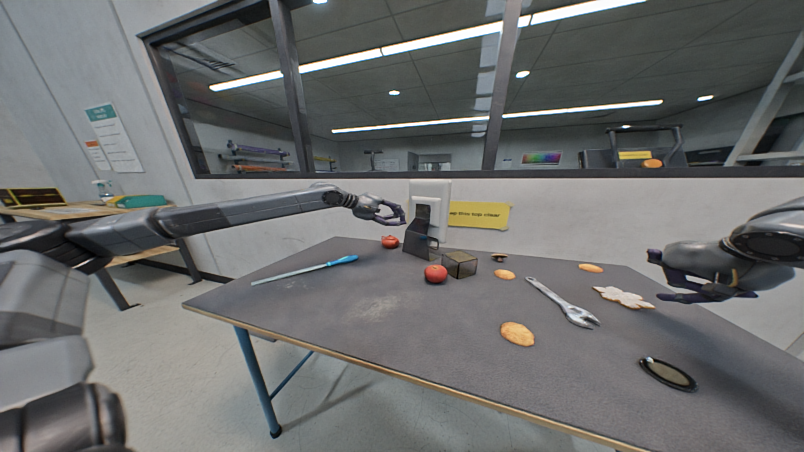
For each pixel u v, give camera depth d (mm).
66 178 1912
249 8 847
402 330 389
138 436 677
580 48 1801
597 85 2515
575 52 1858
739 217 589
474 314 434
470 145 5138
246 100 2973
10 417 112
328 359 965
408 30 1579
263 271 639
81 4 1088
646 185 628
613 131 911
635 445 222
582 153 1003
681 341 361
